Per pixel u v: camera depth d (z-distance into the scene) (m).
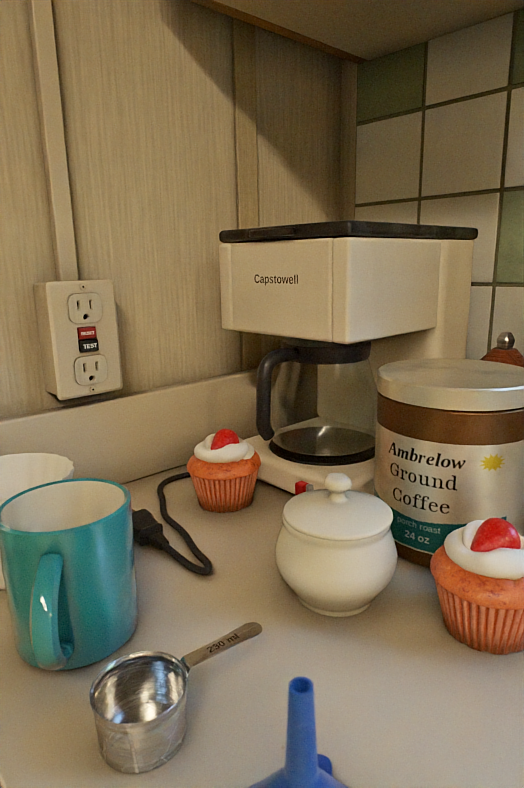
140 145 0.588
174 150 0.618
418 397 0.407
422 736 0.282
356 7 0.587
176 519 0.526
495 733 0.283
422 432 0.411
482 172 0.658
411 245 0.518
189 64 0.613
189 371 0.682
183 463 0.663
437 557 0.358
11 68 0.491
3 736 0.286
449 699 0.306
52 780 0.261
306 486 0.495
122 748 0.260
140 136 0.587
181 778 0.261
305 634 0.361
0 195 0.502
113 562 0.330
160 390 0.625
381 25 0.633
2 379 0.529
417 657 0.338
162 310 0.641
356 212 0.801
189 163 0.634
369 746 0.277
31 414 0.532
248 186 0.691
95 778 0.262
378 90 0.740
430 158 0.703
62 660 0.296
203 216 0.659
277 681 0.321
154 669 0.303
